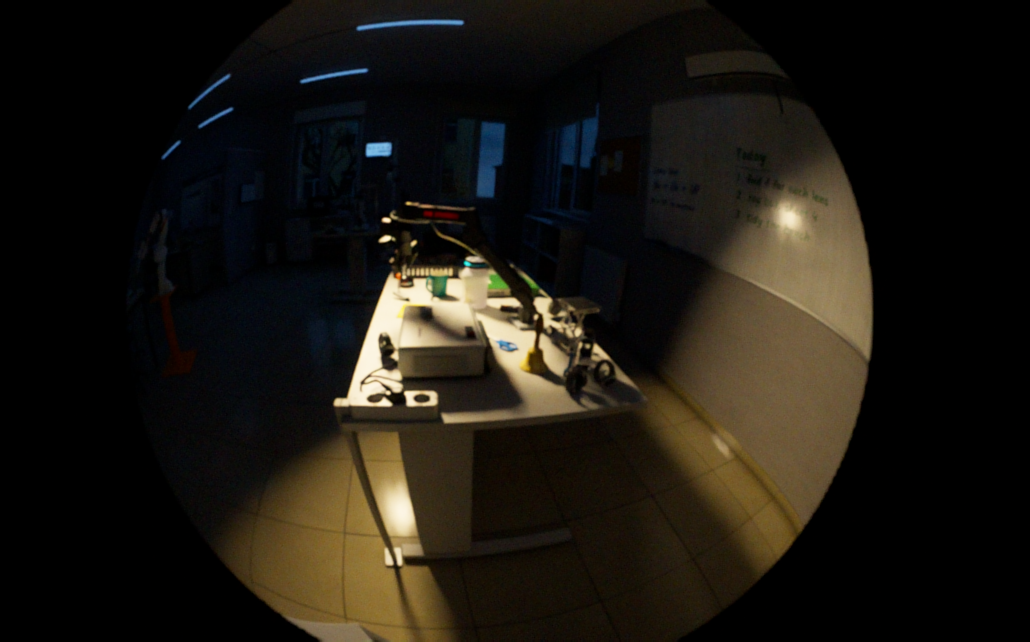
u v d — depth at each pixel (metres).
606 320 3.014
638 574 0.866
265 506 0.963
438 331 0.883
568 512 1.231
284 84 3.174
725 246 1.643
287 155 4.443
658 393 2.140
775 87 0.741
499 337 1.106
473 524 1.157
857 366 0.582
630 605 0.717
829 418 0.765
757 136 1.172
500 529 1.141
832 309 0.838
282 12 0.903
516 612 0.750
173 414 1.160
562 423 1.836
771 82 0.814
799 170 0.924
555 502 1.289
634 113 2.397
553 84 4.114
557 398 0.799
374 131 4.722
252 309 2.980
